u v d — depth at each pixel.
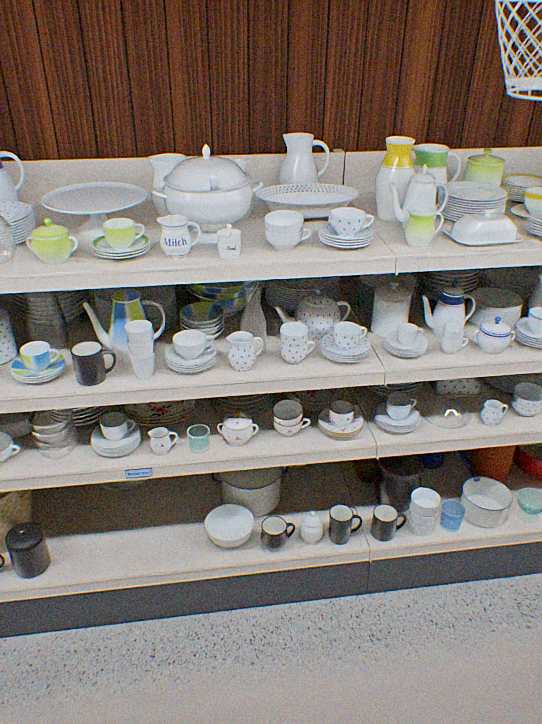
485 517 2.017
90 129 1.880
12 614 1.867
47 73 1.784
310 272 1.509
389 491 2.034
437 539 2.000
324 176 1.959
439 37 1.884
